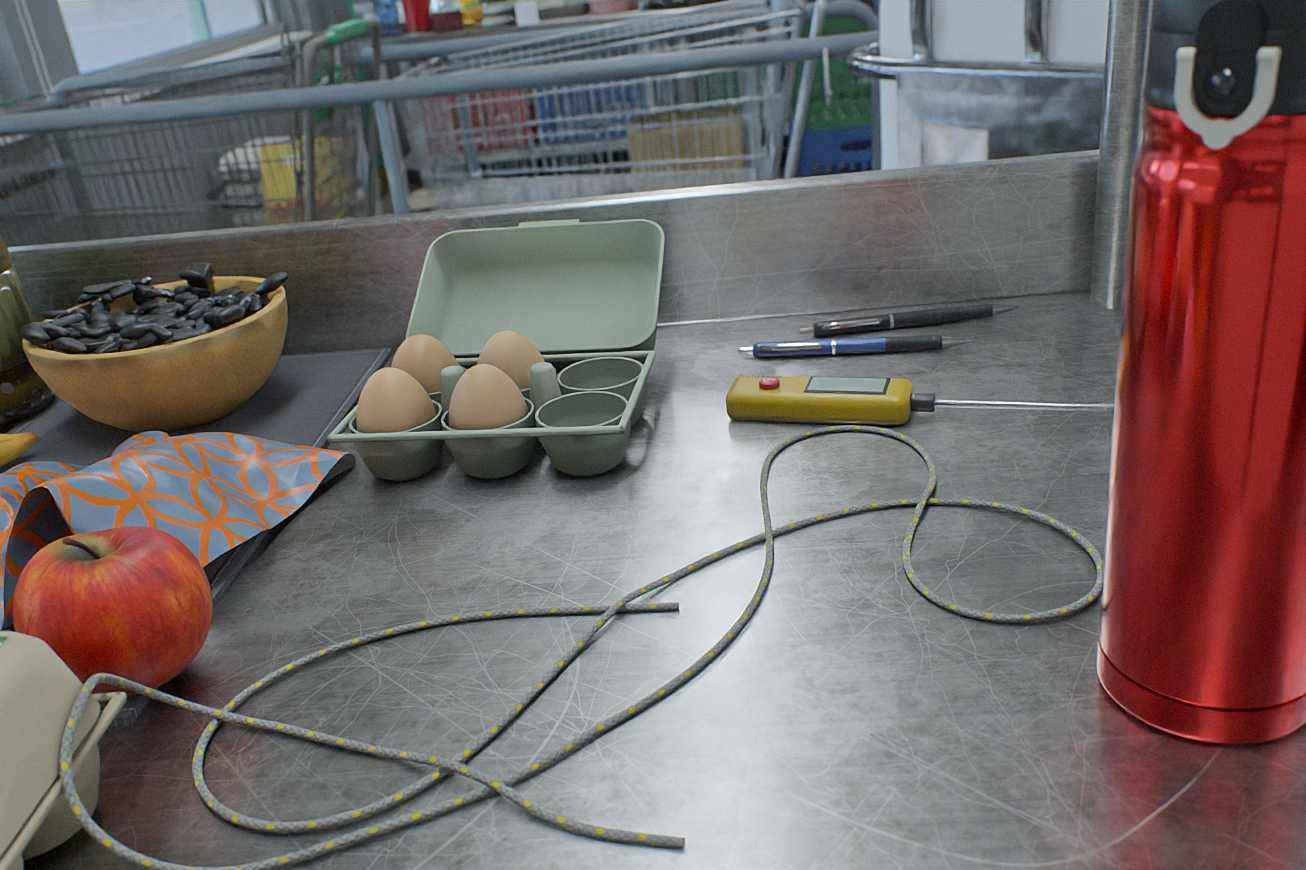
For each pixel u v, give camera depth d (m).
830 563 0.497
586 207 0.763
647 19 2.849
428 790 0.392
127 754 0.427
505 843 0.366
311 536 0.567
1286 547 0.340
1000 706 0.401
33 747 0.356
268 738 0.426
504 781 0.387
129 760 0.423
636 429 0.644
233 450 0.611
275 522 0.572
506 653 0.460
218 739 0.429
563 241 0.736
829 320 0.744
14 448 0.670
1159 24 0.310
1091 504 0.520
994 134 1.250
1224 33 0.289
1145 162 0.327
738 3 2.835
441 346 0.647
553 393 0.615
